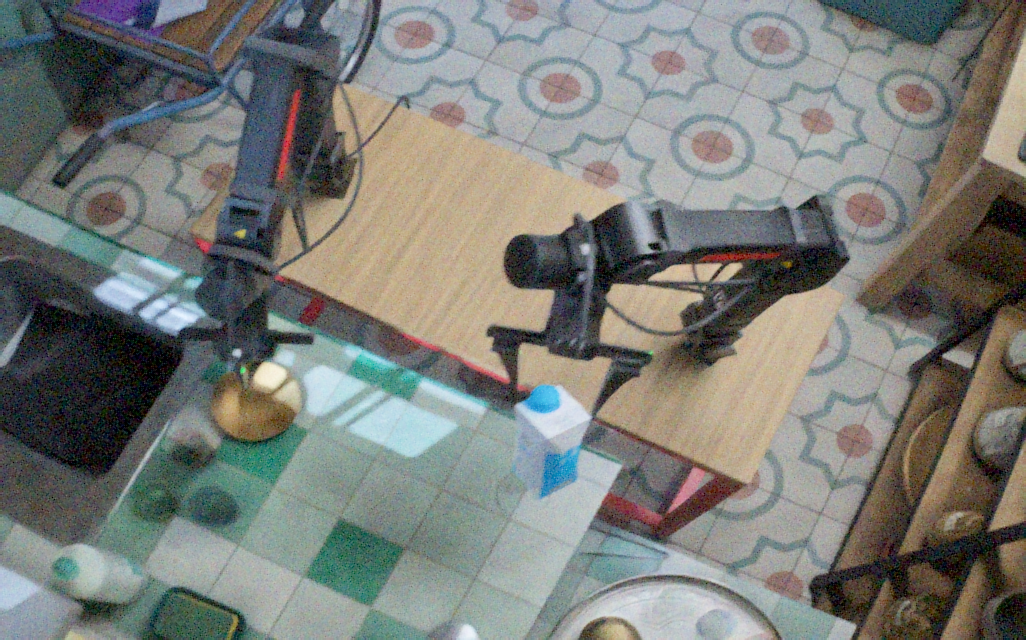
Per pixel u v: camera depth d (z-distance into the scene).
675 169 2.609
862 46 2.745
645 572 1.739
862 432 2.392
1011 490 1.466
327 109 1.354
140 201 2.569
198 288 1.276
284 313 2.475
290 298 2.487
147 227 2.546
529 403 1.183
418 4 2.769
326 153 1.489
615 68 2.706
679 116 2.660
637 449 2.376
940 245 2.083
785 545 2.305
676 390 1.556
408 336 1.615
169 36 2.199
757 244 1.110
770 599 1.724
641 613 1.713
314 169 1.531
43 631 0.913
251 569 1.442
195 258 2.519
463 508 1.475
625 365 1.153
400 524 1.466
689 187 2.594
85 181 2.588
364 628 1.417
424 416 1.518
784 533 2.314
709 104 2.674
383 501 1.476
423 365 2.436
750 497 2.341
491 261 1.620
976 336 2.472
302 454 1.497
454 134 1.693
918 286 2.514
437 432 1.510
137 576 1.386
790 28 2.759
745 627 1.706
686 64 2.713
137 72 2.697
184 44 2.192
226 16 2.216
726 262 1.134
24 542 1.447
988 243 2.157
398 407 1.522
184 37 2.198
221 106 2.661
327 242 1.629
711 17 2.768
